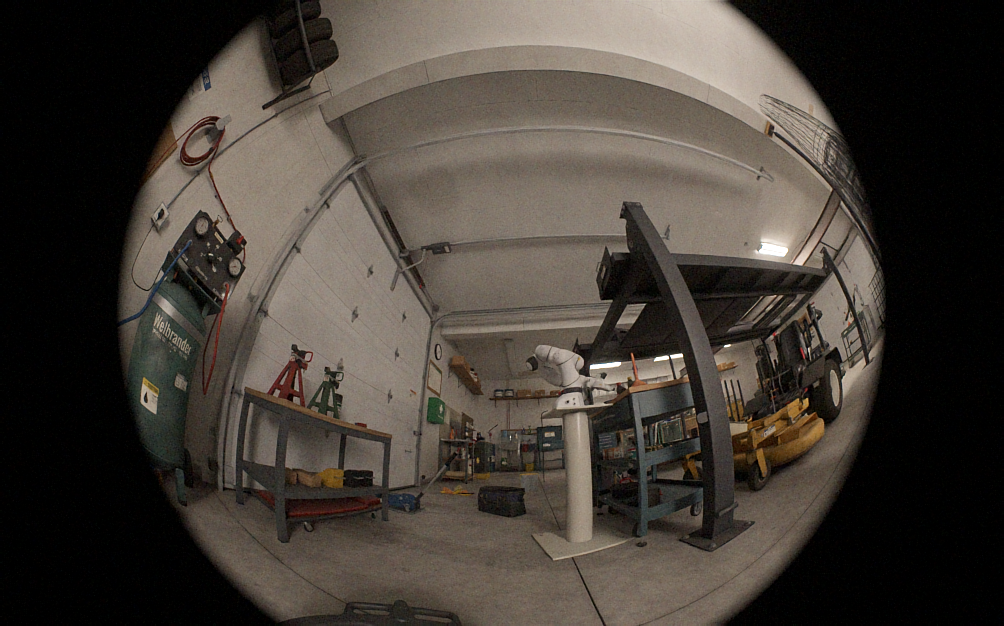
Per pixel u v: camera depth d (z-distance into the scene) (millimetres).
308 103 1050
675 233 2833
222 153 482
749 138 1281
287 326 1231
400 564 575
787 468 480
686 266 1482
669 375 7388
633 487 1175
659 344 2668
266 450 830
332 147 1552
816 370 666
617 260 1636
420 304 3689
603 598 322
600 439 6241
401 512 1380
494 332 4620
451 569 613
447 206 2664
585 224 2870
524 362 6771
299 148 1160
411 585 427
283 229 1199
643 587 310
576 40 1057
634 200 2489
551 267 3564
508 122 1834
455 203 2634
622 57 975
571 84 1457
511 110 1727
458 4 759
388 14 714
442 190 2475
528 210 2730
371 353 2285
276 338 1122
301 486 667
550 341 5656
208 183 462
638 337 2461
